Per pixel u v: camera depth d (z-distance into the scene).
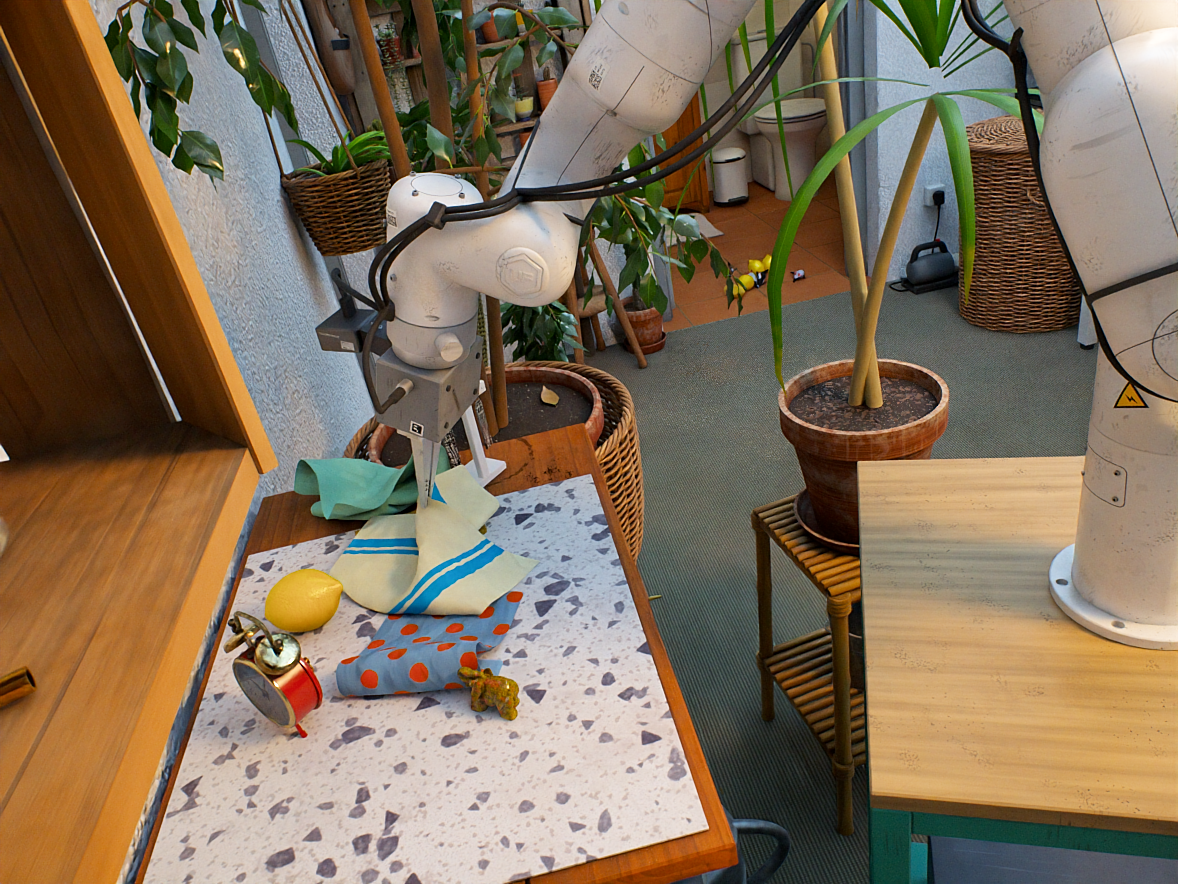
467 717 0.663
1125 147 0.432
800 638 1.505
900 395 1.188
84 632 0.276
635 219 0.976
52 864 0.198
